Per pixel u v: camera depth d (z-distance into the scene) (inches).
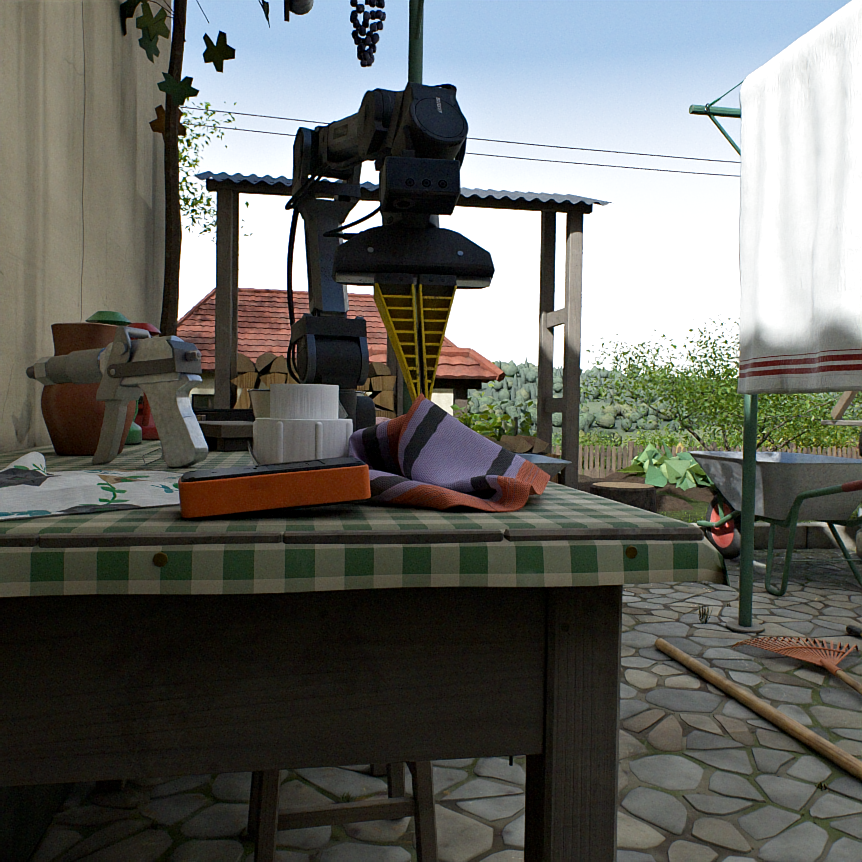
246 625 20.71
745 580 118.36
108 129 77.39
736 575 158.49
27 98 54.24
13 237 51.90
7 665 19.75
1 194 49.71
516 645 21.97
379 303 28.52
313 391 26.63
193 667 20.51
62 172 62.49
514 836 60.35
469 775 70.60
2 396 50.30
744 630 116.87
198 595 20.48
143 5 89.75
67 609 19.95
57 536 18.19
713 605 133.67
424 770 51.76
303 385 26.54
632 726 81.71
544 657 22.13
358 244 28.71
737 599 138.54
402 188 26.85
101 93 74.48
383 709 21.39
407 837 60.27
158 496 24.73
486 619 21.80
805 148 91.99
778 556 180.62
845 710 87.19
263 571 18.62
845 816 64.49
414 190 26.93
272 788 49.43
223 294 145.94
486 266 29.17
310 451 26.16
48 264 59.26
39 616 19.84
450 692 21.69
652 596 138.82
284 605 20.86
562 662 21.92
